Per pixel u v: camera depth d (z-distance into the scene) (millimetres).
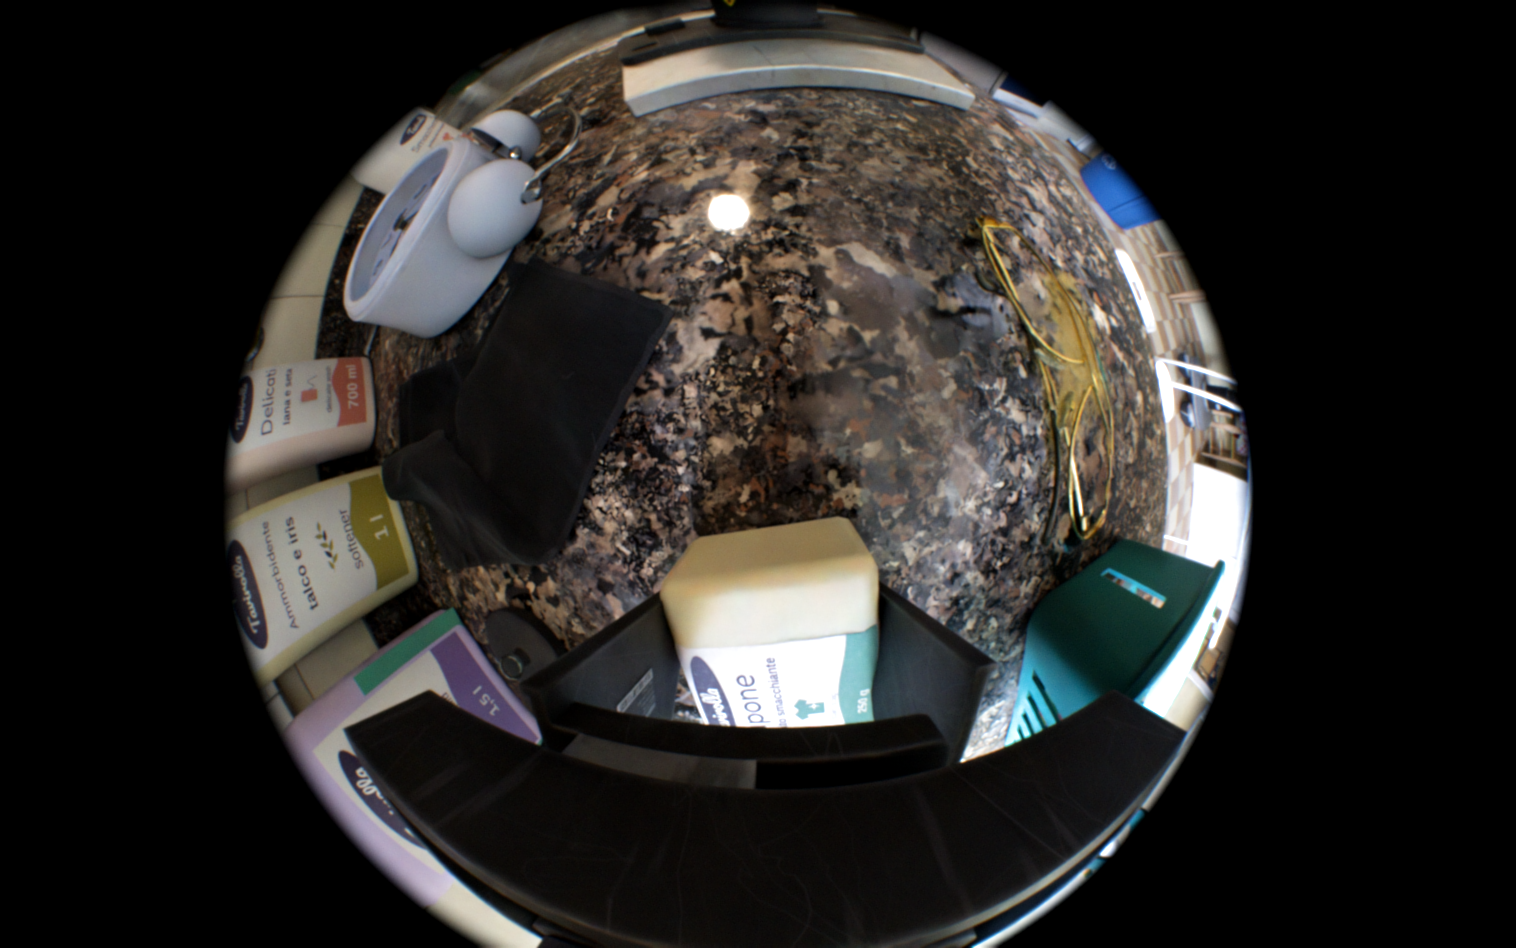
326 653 82
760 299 97
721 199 87
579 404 107
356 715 53
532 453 118
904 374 97
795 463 110
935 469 103
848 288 92
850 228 85
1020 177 53
